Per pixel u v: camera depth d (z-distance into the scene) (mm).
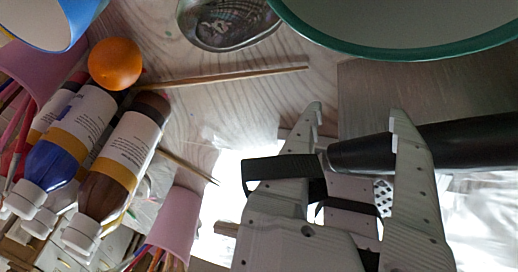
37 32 201
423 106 174
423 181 114
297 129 148
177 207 495
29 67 293
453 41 97
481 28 93
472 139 138
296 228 101
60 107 365
